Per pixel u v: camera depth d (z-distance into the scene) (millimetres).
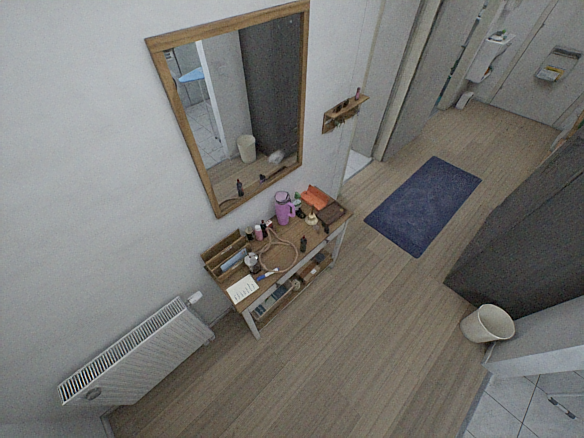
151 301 1270
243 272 1383
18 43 495
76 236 804
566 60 3246
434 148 3380
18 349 898
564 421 1622
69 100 598
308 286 2182
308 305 2081
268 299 1924
